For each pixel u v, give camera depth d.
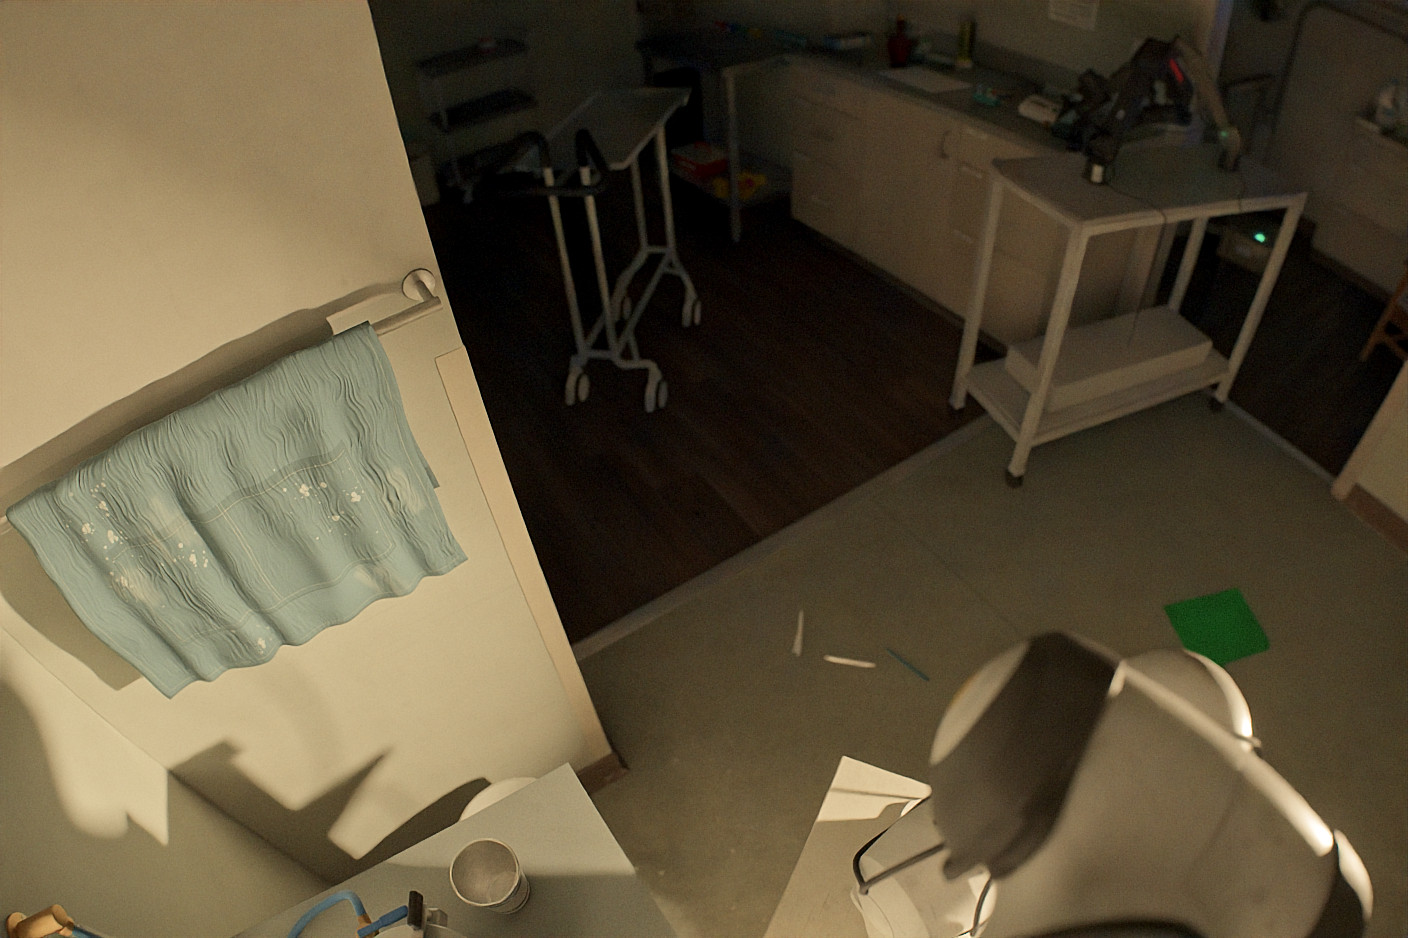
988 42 2.630
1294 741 1.623
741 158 3.723
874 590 2.079
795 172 3.218
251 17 0.515
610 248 3.510
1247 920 0.213
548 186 1.844
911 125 2.504
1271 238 3.157
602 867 0.792
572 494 2.399
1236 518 2.160
